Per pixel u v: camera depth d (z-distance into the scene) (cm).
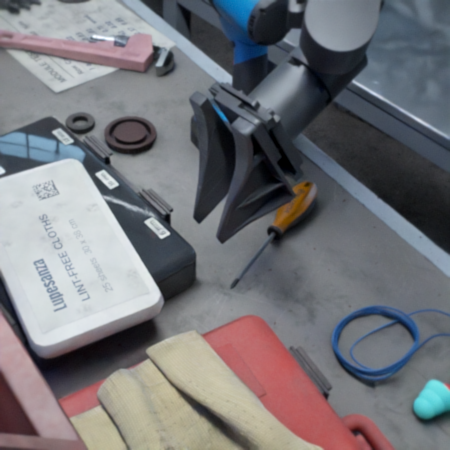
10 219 70.1
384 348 71.2
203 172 65.3
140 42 103.7
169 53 102.7
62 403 59.0
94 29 109.9
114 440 56.2
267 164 62.2
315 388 61.1
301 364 63.9
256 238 80.9
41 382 13.1
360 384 68.2
